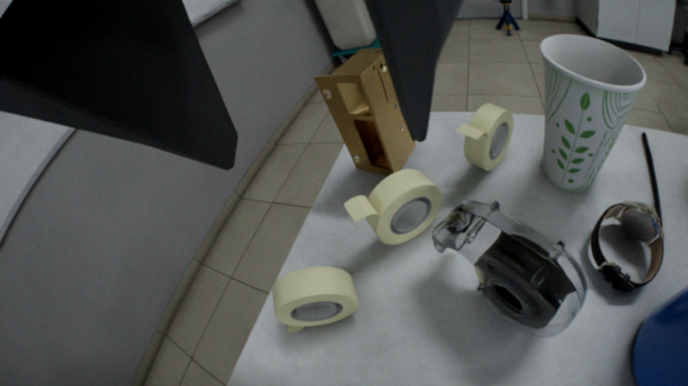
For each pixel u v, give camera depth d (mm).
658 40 947
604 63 128
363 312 186
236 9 1345
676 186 124
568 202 174
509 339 137
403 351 159
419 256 199
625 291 111
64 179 701
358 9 1770
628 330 98
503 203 199
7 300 426
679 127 724
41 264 598
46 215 632
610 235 142
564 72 114
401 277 194
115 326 882
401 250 208
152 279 1090
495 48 1750
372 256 213
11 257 474
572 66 151
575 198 173
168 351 1050
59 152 670
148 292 1064
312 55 2064
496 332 144
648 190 140
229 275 1241
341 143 1578
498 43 1790
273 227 1342
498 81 1477
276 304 158
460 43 1954
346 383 156
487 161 206
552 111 149
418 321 169
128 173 972
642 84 85
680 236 104
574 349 112
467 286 171
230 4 1213
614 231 142
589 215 159
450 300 170
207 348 1009
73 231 743
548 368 114
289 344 187
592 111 115
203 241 1362
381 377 152
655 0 739
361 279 204
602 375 92
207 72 69
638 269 116
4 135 430
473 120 196
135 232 1016
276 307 157
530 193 194
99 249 851
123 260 956
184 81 62
